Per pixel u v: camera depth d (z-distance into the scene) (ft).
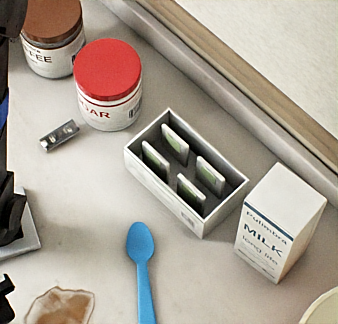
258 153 4.044
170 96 4.162
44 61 4.049
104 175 4.000
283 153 3.961
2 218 3.476
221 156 3.821
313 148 3.851
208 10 3.736
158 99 4.156
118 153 4.044
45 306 3.751
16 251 3.810
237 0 3.500
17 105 4.143
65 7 3.934
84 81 3.819
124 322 3.727
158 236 3.883
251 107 3.954
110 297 3.771
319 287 3.788
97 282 3.798
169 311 3.746
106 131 4.080
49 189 3.972
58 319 3.728
